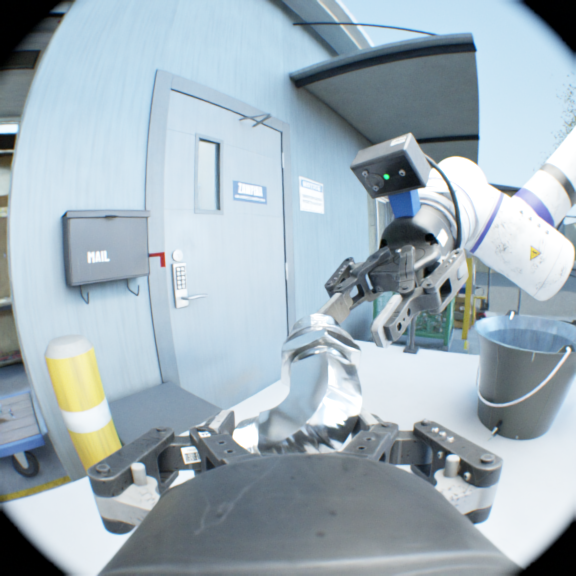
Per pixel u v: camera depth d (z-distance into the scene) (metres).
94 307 0.941
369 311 3.431
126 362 1.059
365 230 3.202
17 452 0.820
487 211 0.294
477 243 0.319
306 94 2.080
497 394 0.485
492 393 0.501
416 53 1.362
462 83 1.663
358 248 3.039
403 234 0.267
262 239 1.761
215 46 1.258
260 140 1.677
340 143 2.619
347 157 2.758
